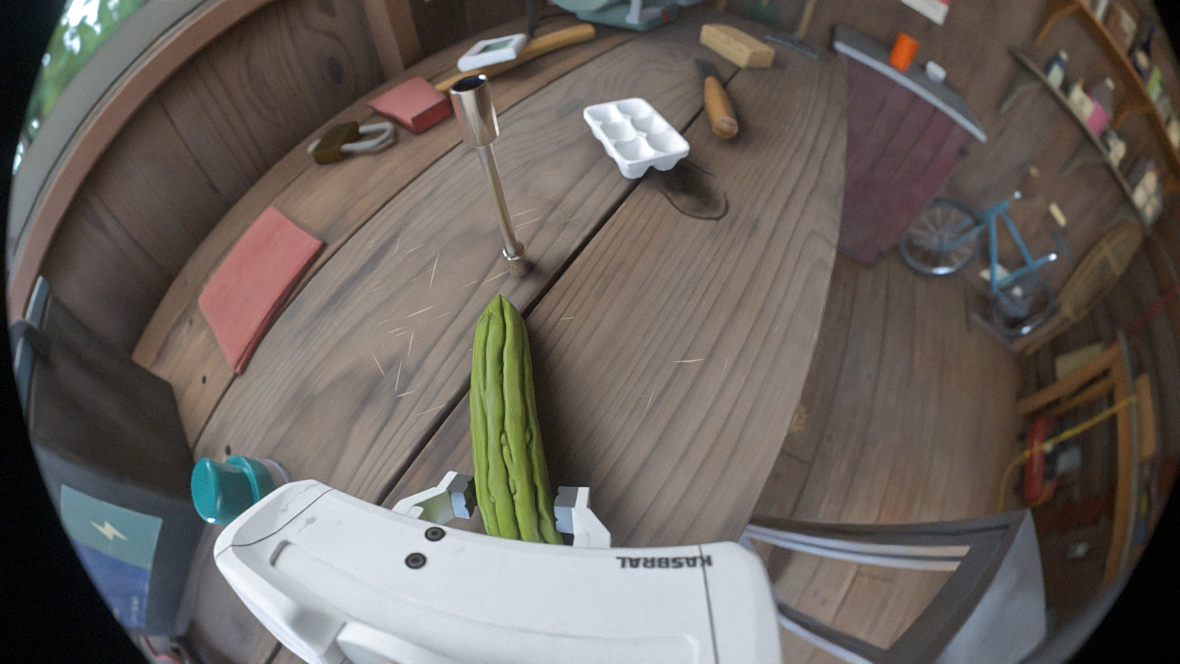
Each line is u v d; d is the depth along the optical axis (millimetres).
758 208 280
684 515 153
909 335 1173
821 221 277
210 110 225
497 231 256
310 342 194
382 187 285
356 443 161
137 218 153
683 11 636
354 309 213
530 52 419
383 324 208
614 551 93
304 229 250
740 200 284
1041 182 717
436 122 343
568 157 307
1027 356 1045
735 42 445
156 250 199
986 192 1006
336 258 237
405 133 335
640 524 151
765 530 509
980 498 689
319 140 322
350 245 245
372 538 80
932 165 884
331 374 183
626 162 265
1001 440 814
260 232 238
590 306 224
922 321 1211
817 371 1100
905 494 796
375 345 199
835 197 297
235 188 318
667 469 168
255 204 277
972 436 867
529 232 256
